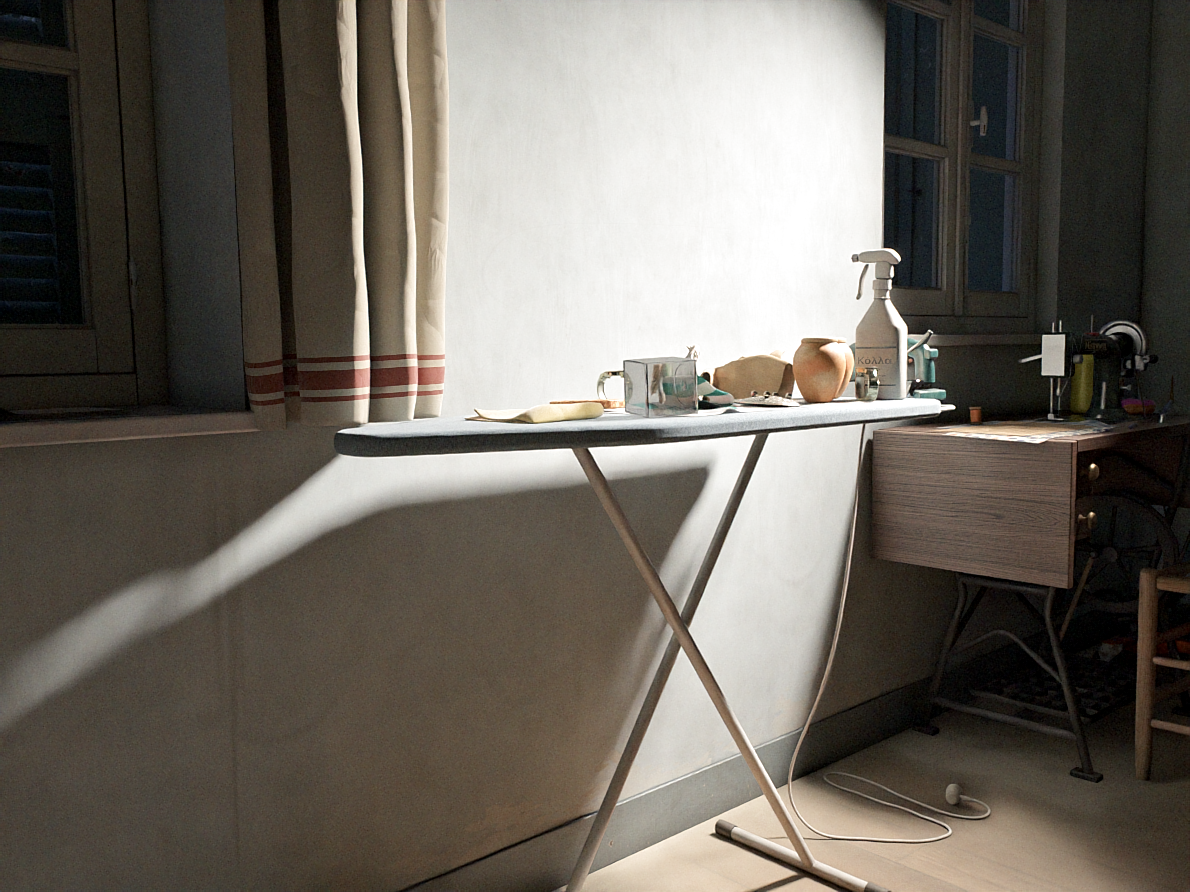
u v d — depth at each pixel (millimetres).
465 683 1745
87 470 1333
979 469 2285
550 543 1849
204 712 1453
